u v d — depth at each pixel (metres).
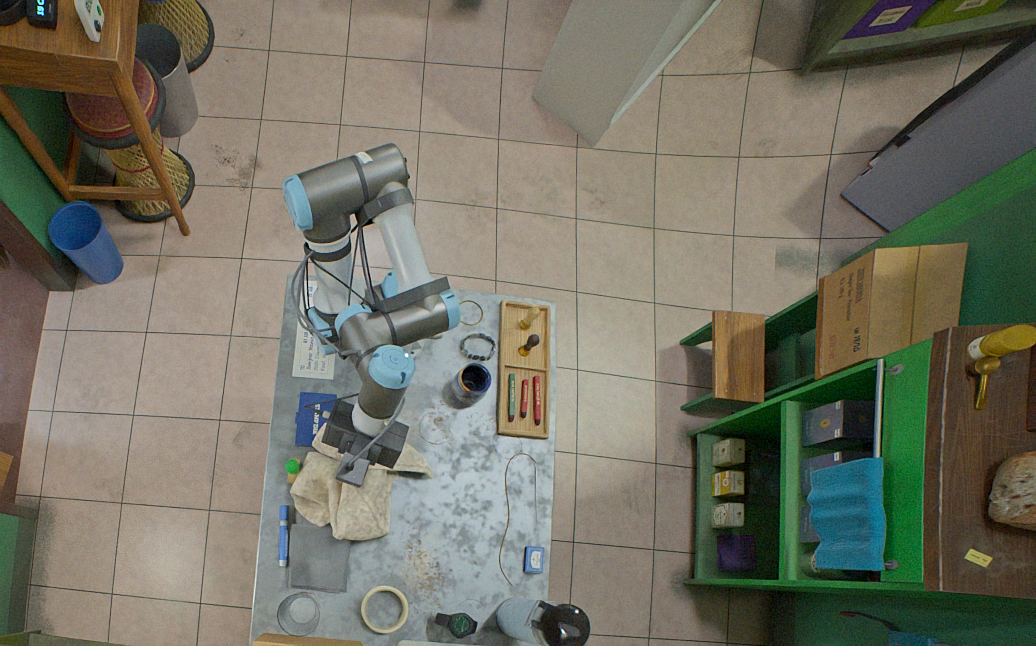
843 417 1.311
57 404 1.888
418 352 1.027
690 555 1.836
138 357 1.898
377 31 1.997
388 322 0.721
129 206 1.899
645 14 1.571
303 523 1.027
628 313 1.904
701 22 1.959
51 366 1.899
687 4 1.636
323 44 1.994
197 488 1.862
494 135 1.961
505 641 1.009
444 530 1.025
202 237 1.932
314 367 1.047
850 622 1.528
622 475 1.858
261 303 1.910
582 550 1.839
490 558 1.021
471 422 1.040
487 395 1.044
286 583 1.019
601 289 1.911
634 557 1.836
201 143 1.964
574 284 1.912
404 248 0.697
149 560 1.844
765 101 1.963
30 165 1.574
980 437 1.053
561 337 1.897
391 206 0.669
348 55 1.990
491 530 1.024
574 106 1.887
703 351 1.892
